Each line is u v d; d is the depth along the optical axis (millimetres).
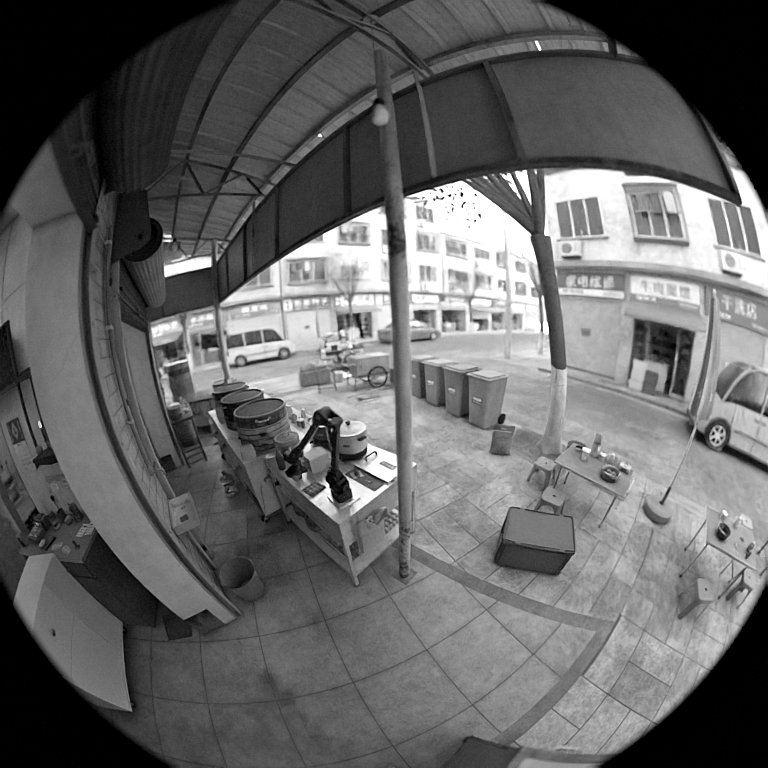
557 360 2481
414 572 1529
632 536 1205
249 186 1803
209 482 2544
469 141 553
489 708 447
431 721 441
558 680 453
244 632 934
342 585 1437
